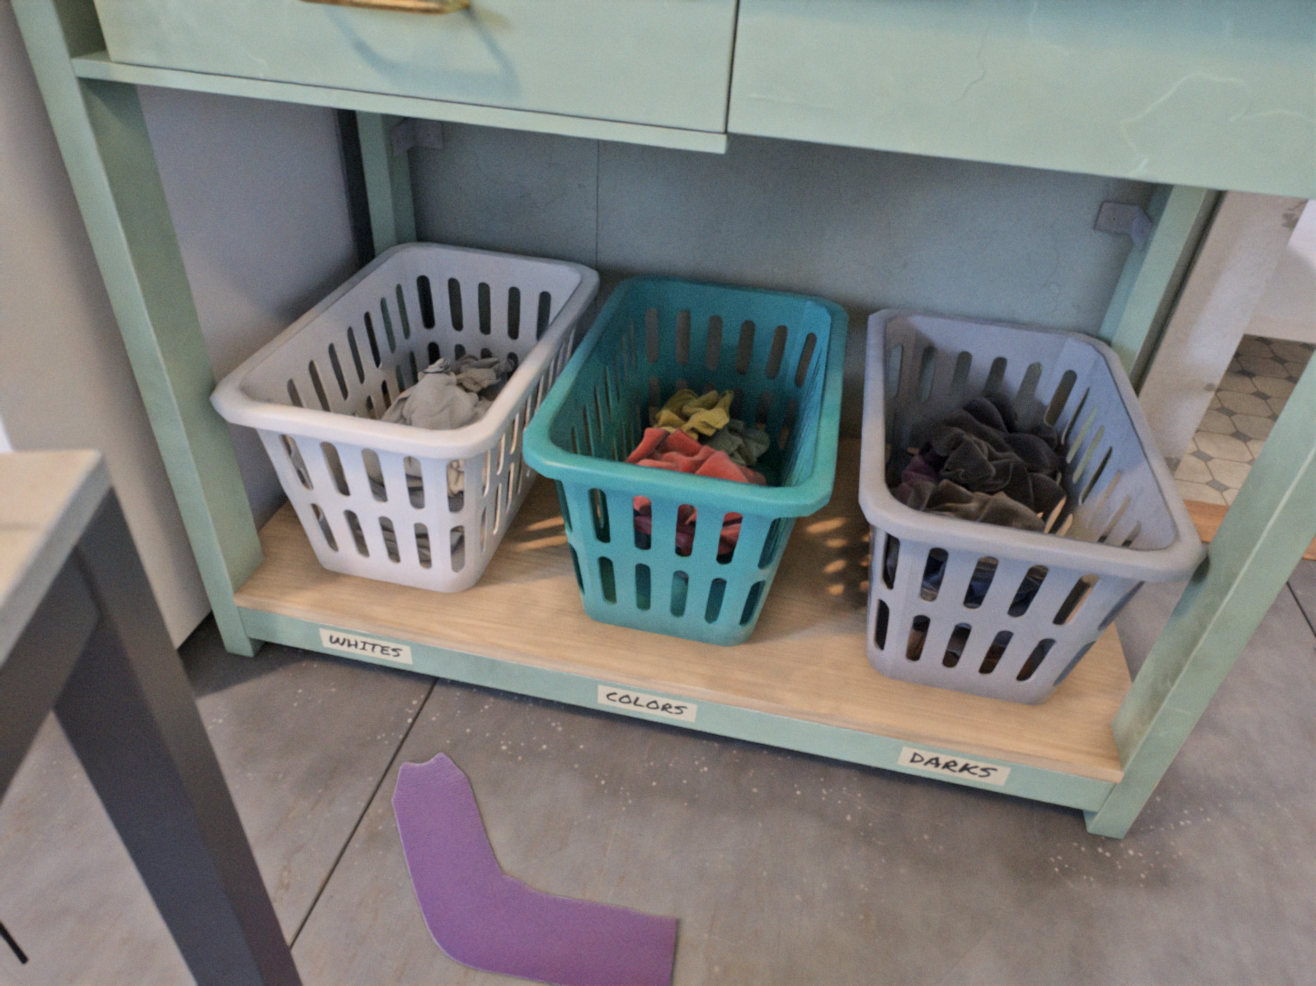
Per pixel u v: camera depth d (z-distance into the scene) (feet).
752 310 4.250
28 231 2.706
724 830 3.328
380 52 2.268
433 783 3.398
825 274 4.459
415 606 3.646
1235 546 2.676
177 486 3.339
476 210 4.646
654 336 4.854
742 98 2.160
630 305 4.173
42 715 0.982
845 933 3.039
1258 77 1.922
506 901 3.041
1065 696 3.460
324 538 3.656
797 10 2.029
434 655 3.598
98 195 2.682
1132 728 3.166
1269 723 3.906
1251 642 4.312
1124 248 4.100
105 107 2.599
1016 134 2.082
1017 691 3.371
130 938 2.887
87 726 1.239
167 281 2.967
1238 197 3.825
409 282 4.446
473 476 3.317
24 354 2.765
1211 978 2.989
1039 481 3.760
